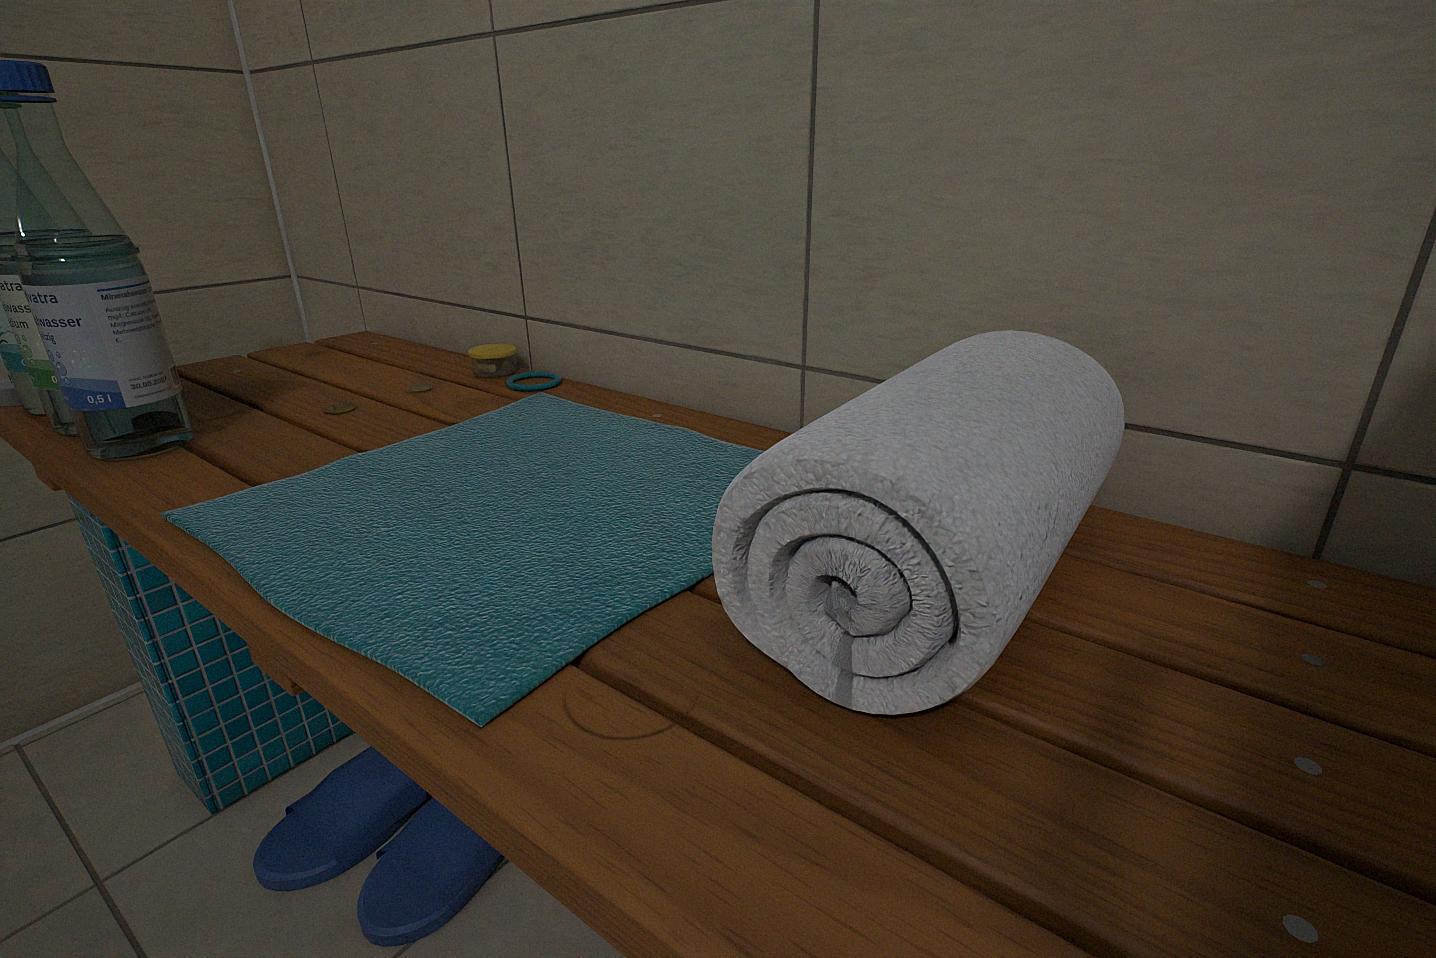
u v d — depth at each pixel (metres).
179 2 0.861
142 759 0.873
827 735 0.278
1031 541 0.257
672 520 0.431
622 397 0.668
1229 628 0.338
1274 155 0.361
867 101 0.472
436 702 0.296
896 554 0.249
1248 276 0.382
